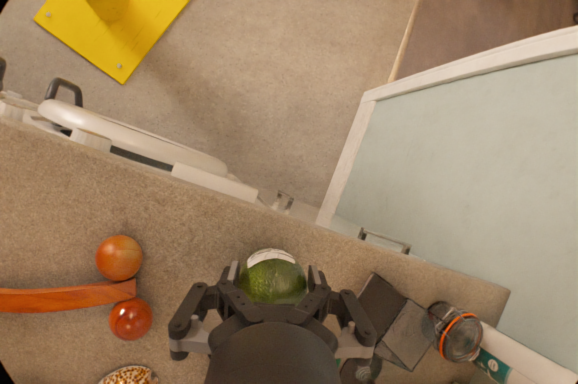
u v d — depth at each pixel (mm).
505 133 608
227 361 135
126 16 1010
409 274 412
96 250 293
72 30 961
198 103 1137
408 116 976
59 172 274
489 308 475
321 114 1286
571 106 480
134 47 1034
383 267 397
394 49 1348
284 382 117
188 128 1139
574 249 412
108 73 1020
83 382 303
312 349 143
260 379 118
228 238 332
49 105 499
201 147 1161
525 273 477
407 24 1352
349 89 1308
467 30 1457
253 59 1175
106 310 303
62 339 292
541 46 554
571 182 448
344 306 222
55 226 279
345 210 1155
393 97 1107
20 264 271
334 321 386
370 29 1301
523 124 572
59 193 277
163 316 322
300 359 132
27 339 279
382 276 399
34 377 284
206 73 1131
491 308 477
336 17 1250
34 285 278
